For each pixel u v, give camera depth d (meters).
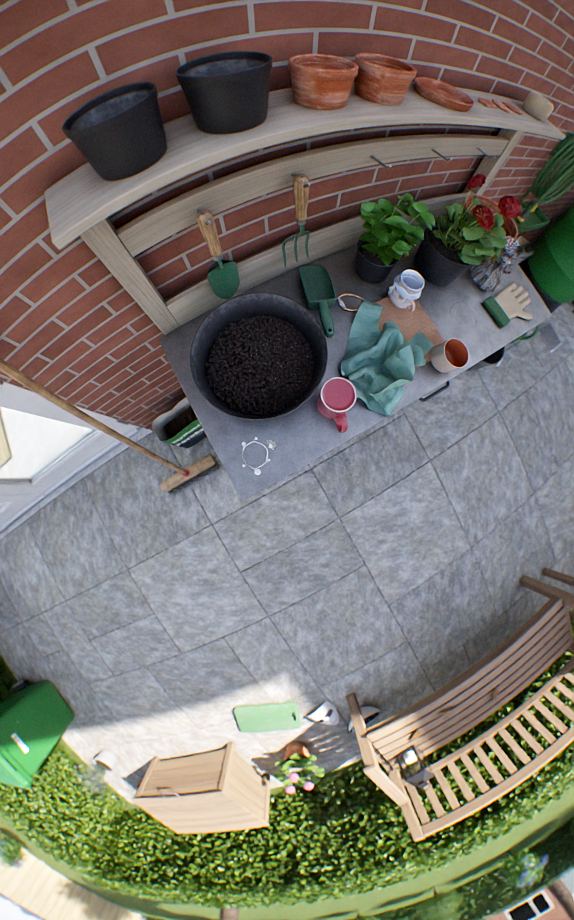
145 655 1.535
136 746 1.465
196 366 0.664
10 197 0.241
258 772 1.406
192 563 1.580
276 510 1.601
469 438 1.624
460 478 1.607
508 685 1.110
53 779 1.069
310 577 1.573
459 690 1.108
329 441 0.761
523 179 0.740
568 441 1.620
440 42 0.180
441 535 1.585
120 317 0.692
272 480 0.755
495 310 0.771
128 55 0.138
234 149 0.273
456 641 1.533
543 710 0.901
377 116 0.275
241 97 0.210
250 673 1.531
